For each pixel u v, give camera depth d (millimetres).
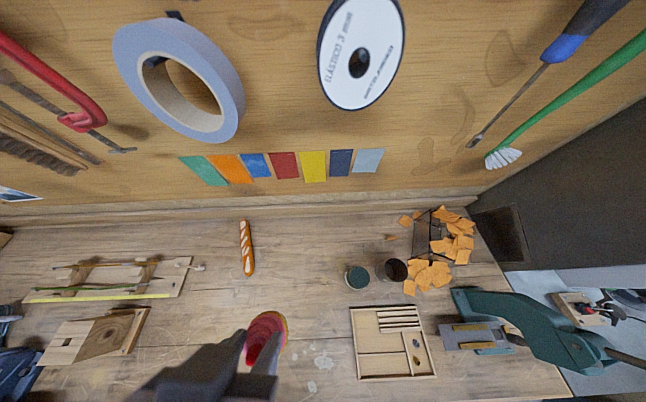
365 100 177
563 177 385
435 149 354
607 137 323
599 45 202
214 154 338
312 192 495
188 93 231
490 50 202
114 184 415
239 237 579
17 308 491
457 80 232
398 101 255
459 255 433
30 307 492
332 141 321
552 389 385
